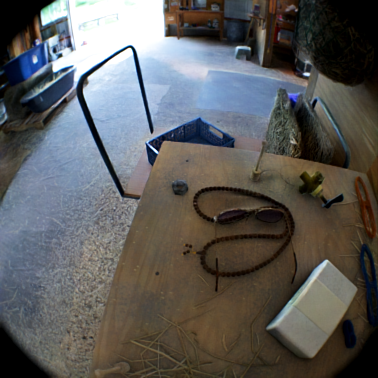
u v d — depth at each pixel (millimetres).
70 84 2332
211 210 444
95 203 1363
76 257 1112
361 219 415
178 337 288
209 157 541
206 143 1149
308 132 772
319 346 216
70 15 3977
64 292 963
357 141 615
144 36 5100
